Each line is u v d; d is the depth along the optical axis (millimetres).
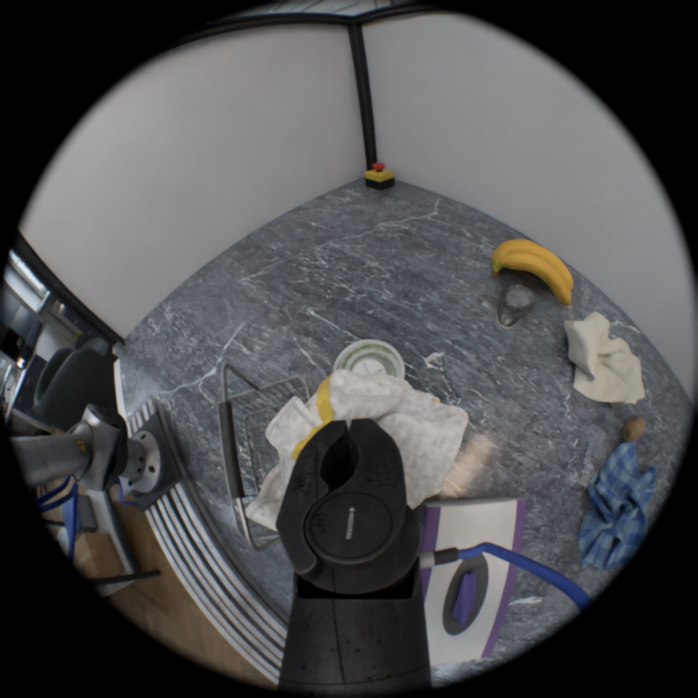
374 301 405
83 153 137
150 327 470
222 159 396
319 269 466
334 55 304
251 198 526
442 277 417
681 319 149
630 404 221
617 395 208
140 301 463
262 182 513
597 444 215
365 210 574
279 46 223
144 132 217
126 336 474
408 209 558
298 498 103
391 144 570
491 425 275
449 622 110
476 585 130
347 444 177
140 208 331
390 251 470
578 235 338
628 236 218
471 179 481
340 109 467
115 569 447
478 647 77
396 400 240
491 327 351
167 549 192
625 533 105
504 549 81
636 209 166
